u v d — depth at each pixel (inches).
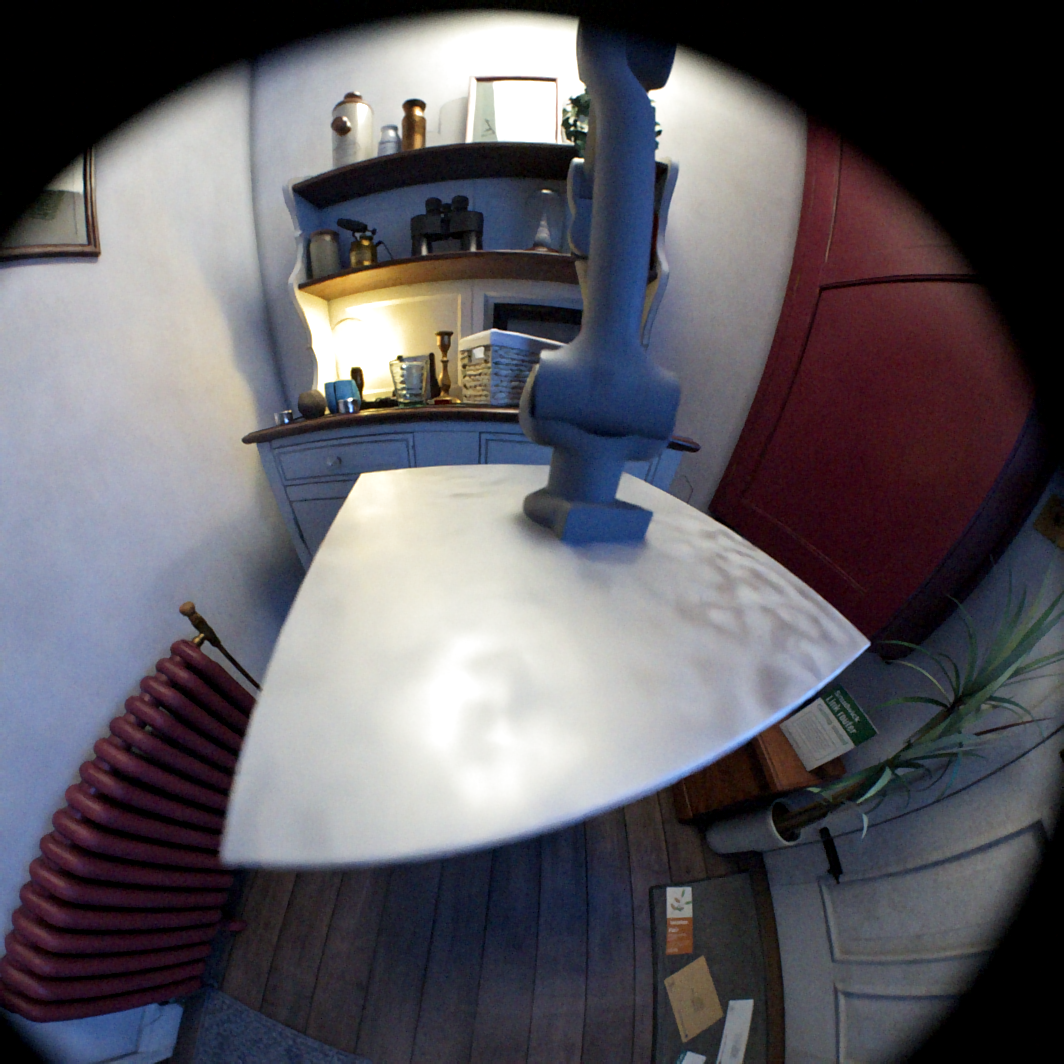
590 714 3.86
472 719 3.81
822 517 15.24
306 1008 13.47
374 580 6.24
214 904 15.36
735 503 26.56
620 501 8.40
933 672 8.15
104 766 10.14
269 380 24.45
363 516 9.20
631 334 4.81
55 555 8.51
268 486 29.94
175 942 9.84
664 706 3.91
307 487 22.16
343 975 17.00
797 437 16.24
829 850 13.98
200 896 14.25
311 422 17.30
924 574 6.59
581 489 7.77
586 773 3.23
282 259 14.76
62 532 8.73
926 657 8.98
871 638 11.07
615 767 3.26
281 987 14.53
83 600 11.14
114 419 10.09
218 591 25.23
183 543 19.95
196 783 18.19
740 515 25.91
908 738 9.22
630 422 6.06
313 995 14.82
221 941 16.31
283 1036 10.31
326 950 18.69
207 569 23.36
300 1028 11.59
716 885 21.92
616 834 28.82
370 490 11.57
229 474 23.59
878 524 9.95
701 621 5.43
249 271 14.15
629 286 3.98
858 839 11.48
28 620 6.94
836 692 14.72
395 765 3.30
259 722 3.57
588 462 7.13
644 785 3.06
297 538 26.53
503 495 10.87
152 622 17.64
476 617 5.36
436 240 13.37
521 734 3.65
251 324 18.36
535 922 22.26
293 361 24.42
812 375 12.19
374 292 18.32
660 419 5.70
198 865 15.10
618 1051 10.51
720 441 25.37
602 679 4.32
